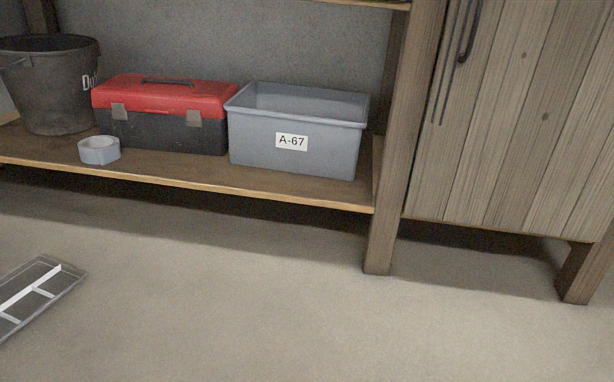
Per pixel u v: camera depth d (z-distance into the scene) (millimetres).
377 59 1424
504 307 1057
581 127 834
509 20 755
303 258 1173
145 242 1180
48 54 1110
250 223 1305
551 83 800
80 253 1116
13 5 1457
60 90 1185
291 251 1197
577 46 760
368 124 1548
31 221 1224
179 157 1196
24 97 1173
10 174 1455
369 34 1386
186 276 1071
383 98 1404
